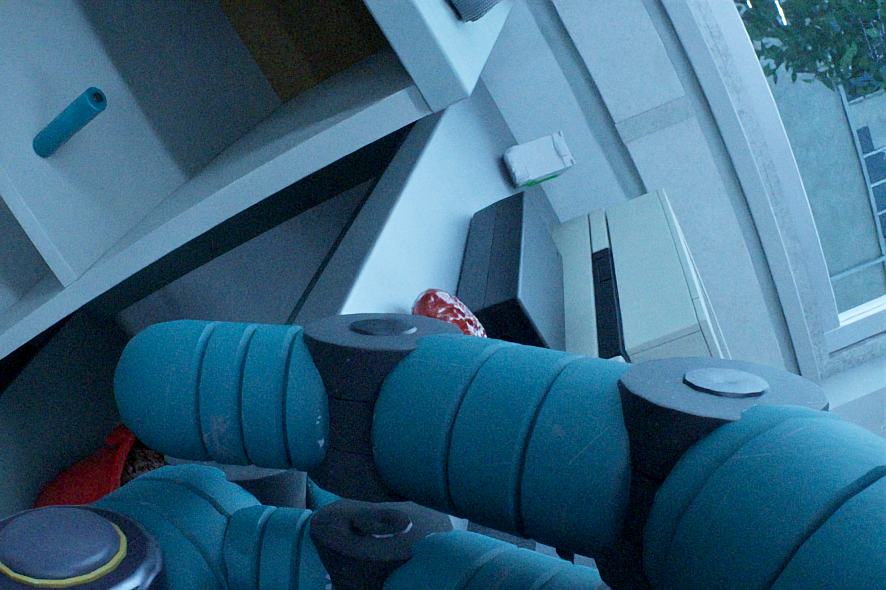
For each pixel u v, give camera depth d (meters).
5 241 0.604
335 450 0.104
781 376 0.086
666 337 0.424
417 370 0.098
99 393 0.817
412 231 0.367
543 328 0.367
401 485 0.098
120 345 0.884
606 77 0.651
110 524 0.094
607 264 0.536
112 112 0.463
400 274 0.334
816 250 0.817
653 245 0.524
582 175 0.736
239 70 0.656
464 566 0.104
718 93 0.644
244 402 0.102
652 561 0.069
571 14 0.622
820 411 0.072
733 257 0.734
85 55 0.449
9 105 0.367
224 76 0.626
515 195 0.456
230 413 0.102
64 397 0.760
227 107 0.614
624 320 0.460
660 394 0.079
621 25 0.621
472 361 0.096
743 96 0.723
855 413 0.857
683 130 0.668
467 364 0.095
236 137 0.612
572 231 0.617
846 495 0.052
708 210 0.710
